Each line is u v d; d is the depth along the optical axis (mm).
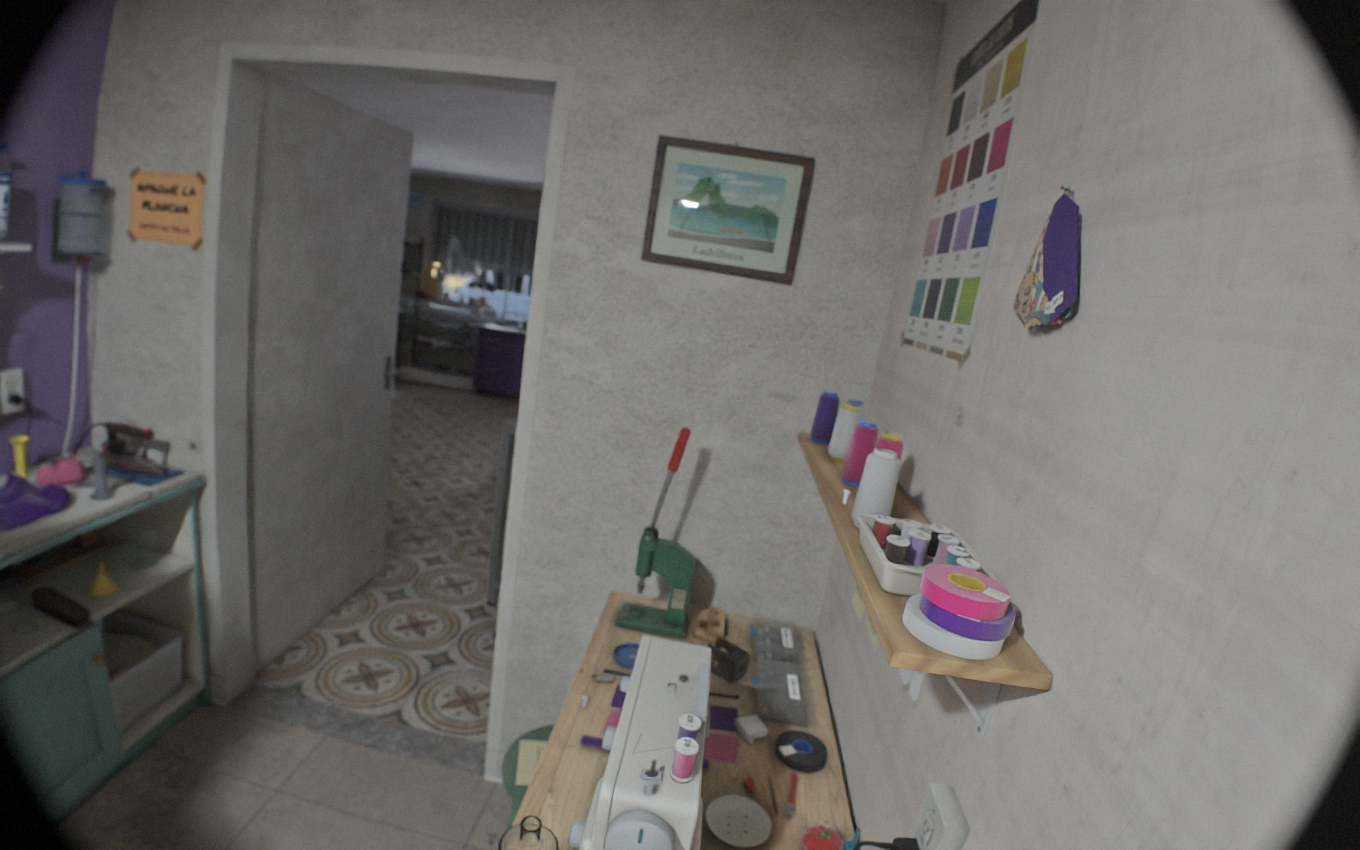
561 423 1724
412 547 3443
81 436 1831
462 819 1804
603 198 1593
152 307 1765
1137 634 501
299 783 1798
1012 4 1000
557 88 1545
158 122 1648
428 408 6374
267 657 2267
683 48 1503
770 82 1502
